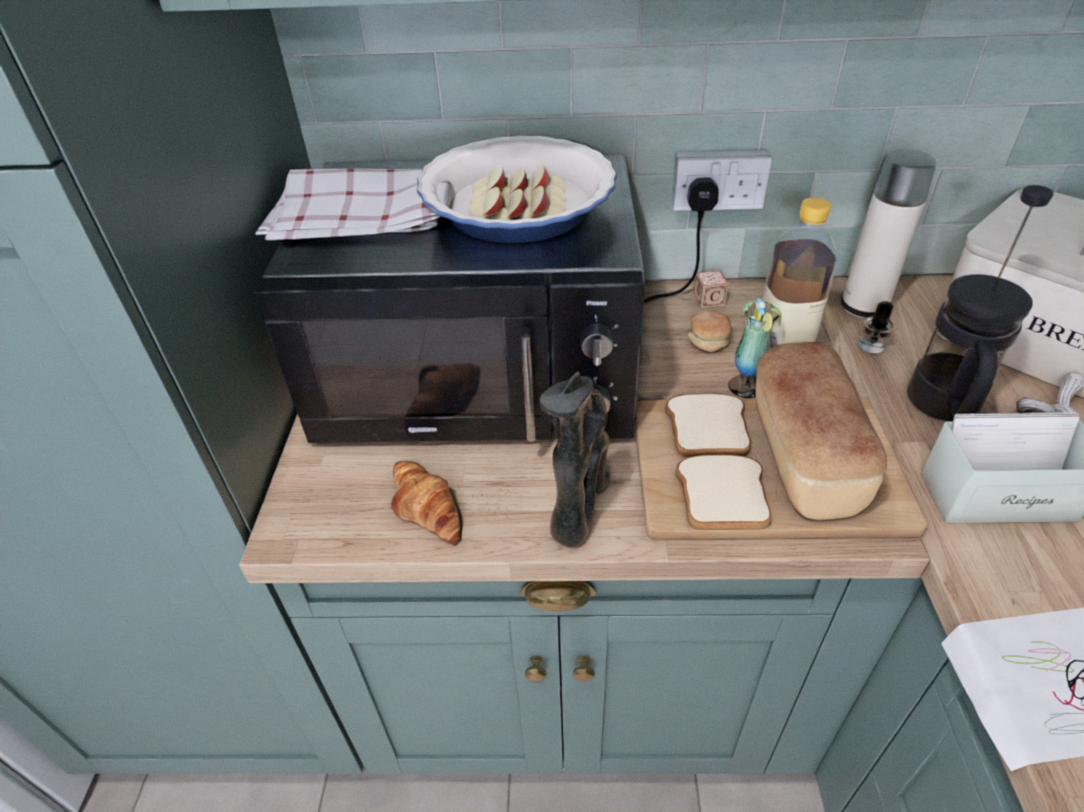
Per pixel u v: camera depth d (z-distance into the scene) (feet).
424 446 3.369
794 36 3.413
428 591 3.296
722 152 3.764
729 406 3.346
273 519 3.075
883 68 3.506
